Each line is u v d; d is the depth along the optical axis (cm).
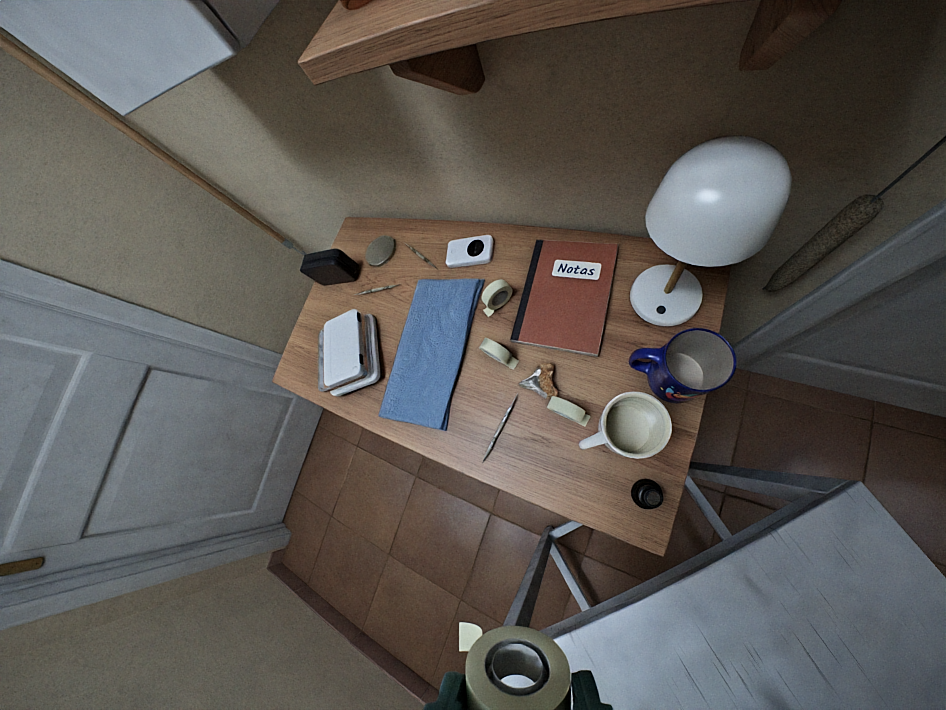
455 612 117.5
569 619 39.8
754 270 47.9
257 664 96.4
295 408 149.4
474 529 123.5
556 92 32.9
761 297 53.4
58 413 74.1
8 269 56.2
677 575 35.4
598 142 37.3
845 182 29.7
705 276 44.4
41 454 72.5
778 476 43.0
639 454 33.8
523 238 57.3
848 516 29.6
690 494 91.9
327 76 24.0
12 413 66.1
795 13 13.5
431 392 54.6
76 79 31.8
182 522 111.2
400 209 69.0
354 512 144.6
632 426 42.4
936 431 80.4
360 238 73.6
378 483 144.0
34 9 23.3
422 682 112.8
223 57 24.0
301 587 140.6
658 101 30.0
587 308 48.5
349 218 77.4
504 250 58.0
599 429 39.7
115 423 86.0
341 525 145.3
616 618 34.9
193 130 61.2
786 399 97.5
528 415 48.7
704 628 31.7
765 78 24.5
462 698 13.2
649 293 45.1
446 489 131.9
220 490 123.0
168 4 20.3
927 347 57.3
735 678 29.5
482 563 118.9
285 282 119.6
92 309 70.3
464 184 54.1
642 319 46.2
